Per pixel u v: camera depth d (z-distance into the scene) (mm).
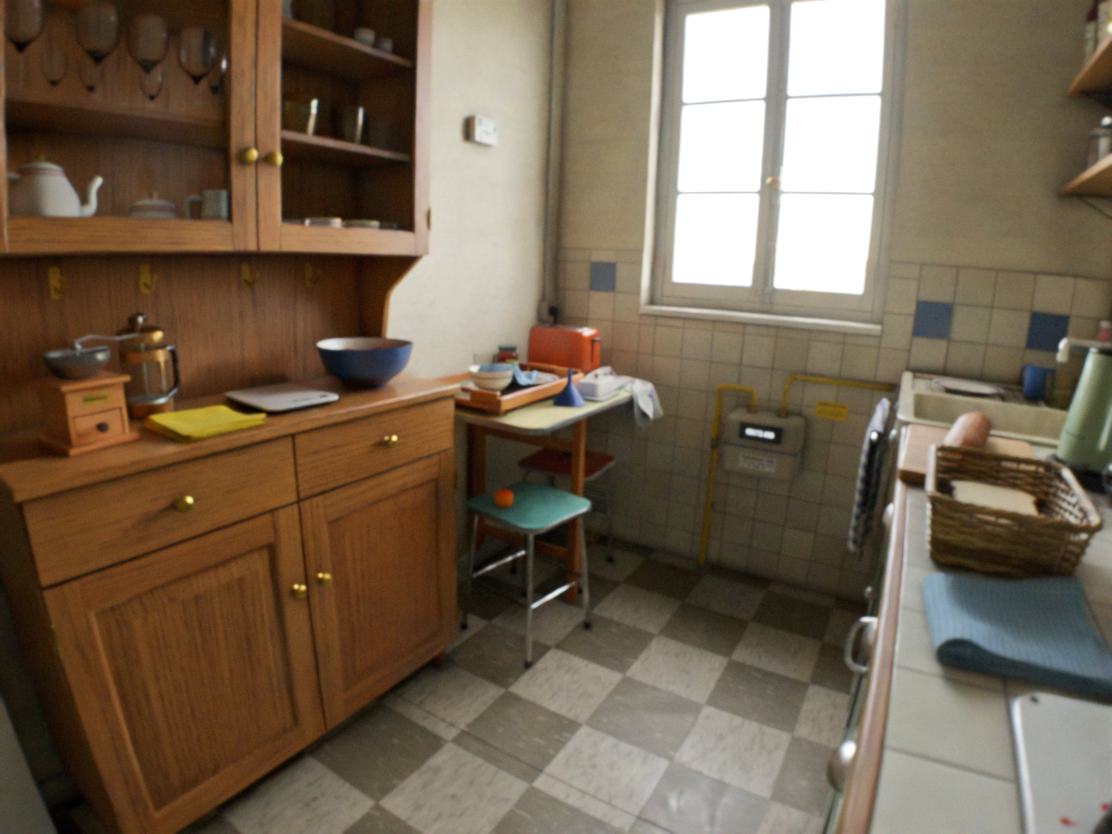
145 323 1172
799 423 2027
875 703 385
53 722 1006
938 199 1780
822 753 1409
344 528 1305
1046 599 482
